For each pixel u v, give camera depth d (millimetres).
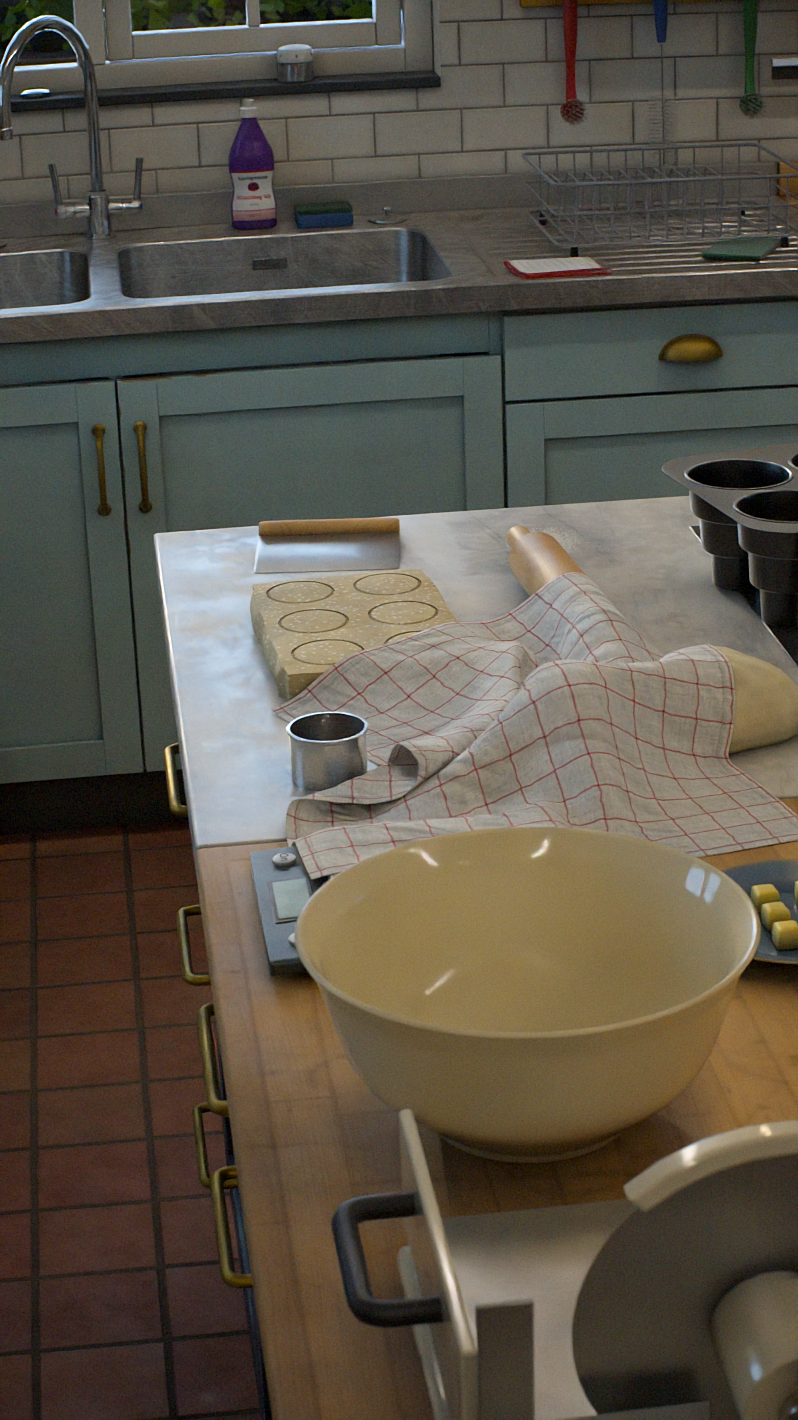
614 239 4229
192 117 4368
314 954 1596
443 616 2435
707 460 2585
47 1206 3203
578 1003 1717
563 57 4412
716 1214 1181
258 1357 2492
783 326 4030
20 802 4238
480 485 4064
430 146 4442
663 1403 1219
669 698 2150
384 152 4436
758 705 2179
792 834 2028
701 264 4032
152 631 4083
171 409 3951
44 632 4068
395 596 2490
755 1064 1697
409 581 2527
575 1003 1717
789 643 2421
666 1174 1152
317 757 2129
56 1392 2841
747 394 4065
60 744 4136
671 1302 1196
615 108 4458
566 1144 1554
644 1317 1197
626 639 2327
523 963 1734
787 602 2446
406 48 4440
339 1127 1642
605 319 3988
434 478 4058
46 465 3966
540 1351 1328
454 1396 1250
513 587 2600
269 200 4359
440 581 2625
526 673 2361
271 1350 1420
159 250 4308
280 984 1826
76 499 3993
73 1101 3444
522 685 2134
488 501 4076
